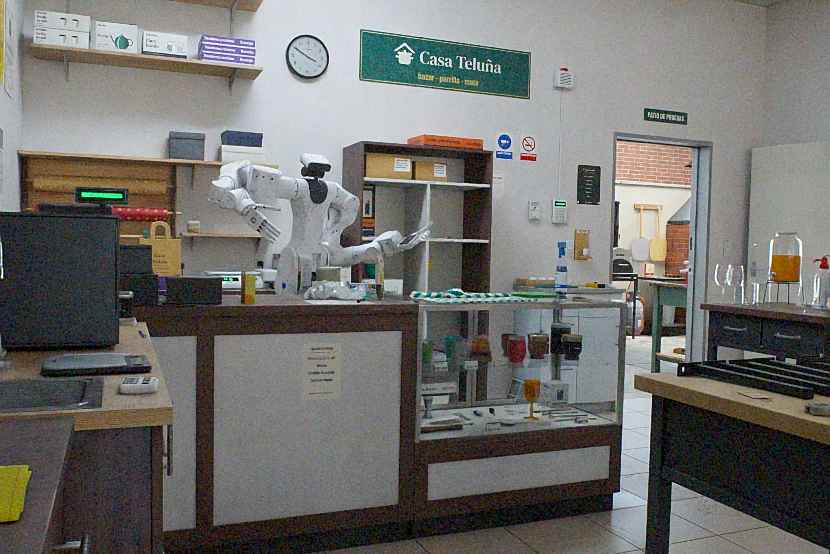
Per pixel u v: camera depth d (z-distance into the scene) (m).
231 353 2.598
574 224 5.512
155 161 4.164
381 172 4.538
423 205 4.671
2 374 1.451
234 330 2.591
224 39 4.200
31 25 4.077
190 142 4.229
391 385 2.836
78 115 4.194
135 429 1.206
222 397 2.593
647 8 5.677
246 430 2.631
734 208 6.110
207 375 2.562
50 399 1.397
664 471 1.702
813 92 5.725
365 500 2.818
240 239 4.579
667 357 6.702
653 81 5.730
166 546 2.536
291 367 2.683
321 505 2.751
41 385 1.391
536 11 5.303
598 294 5.161
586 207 5.546
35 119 4.110
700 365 1.740
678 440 1.671
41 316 1.746
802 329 3.615
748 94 6.113
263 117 4.597
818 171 5.550
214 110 4.482
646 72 5.700
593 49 5.504
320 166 3.376
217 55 4.190
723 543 2.933
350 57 4.792
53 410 1.162
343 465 2.777
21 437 1.000
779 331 3.743
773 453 1.425
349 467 2.787
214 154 4.495
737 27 6.035
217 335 2.577
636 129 5.689
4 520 0.695
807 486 1.352
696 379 1.695
